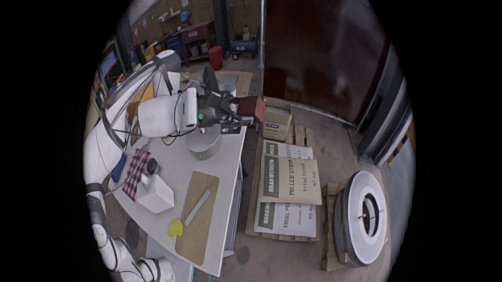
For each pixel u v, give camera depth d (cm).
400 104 62.5
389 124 94.8
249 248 114.7
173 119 26.3
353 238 71.5
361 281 73.3
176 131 28.3
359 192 89.0
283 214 104.8
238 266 106.4
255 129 180.7
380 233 64.3
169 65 24.9
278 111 136.5
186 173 62.7
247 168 154.3
